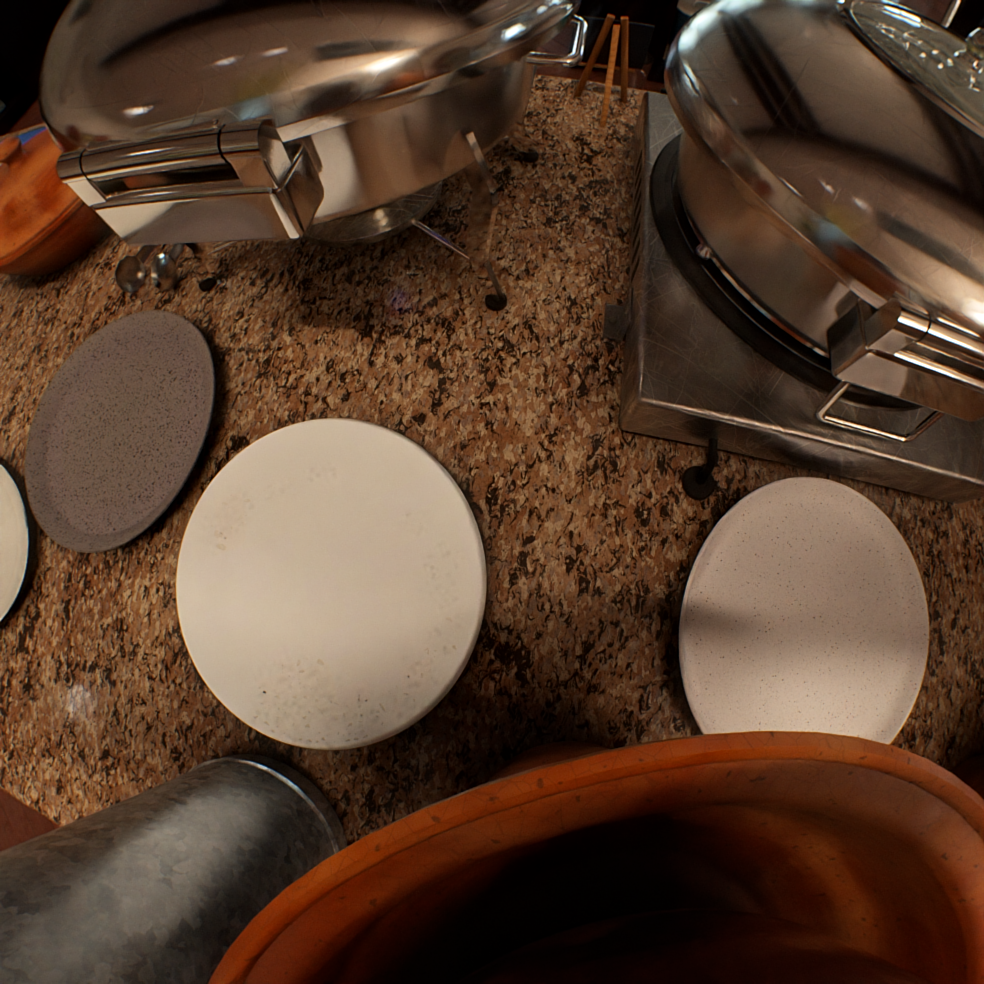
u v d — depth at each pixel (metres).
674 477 0.381
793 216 0.212
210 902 0.157
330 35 0.150
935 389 0.235
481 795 0.094
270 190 0.193
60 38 0.149
